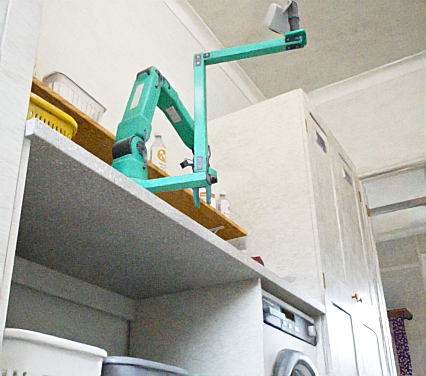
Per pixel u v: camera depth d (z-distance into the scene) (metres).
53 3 2.176
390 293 6.165
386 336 3.153
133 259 1.672
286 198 2.630
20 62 1.062
